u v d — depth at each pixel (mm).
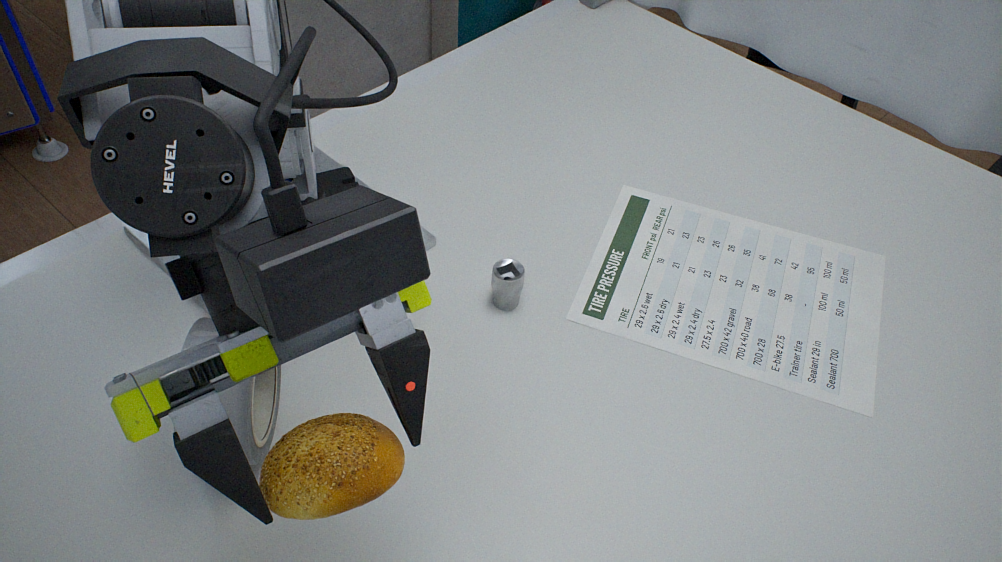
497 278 767
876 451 716
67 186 2073
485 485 670
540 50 1121
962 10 948
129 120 332
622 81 1081
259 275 291
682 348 779
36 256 816
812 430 726
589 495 670
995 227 923
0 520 632
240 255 304
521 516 654
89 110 368
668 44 1149
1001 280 867
